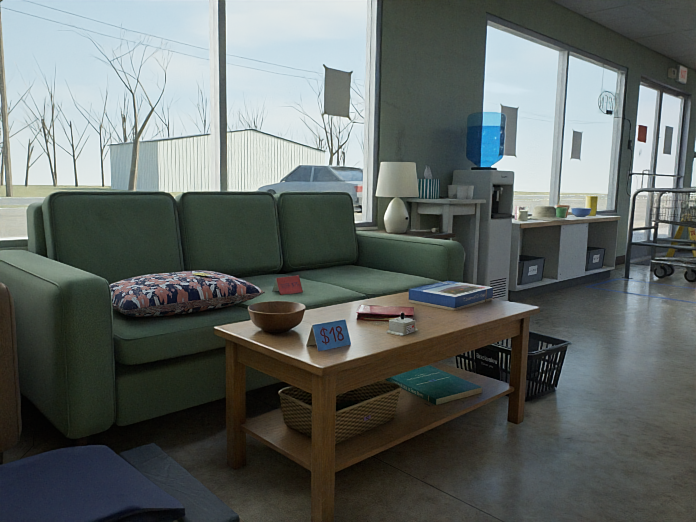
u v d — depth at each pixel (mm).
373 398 1677
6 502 1144
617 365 2813
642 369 2758
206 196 2495
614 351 3052
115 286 1858
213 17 2759
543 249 4775
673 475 1745
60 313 1539
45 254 2131
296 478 1686
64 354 1551
